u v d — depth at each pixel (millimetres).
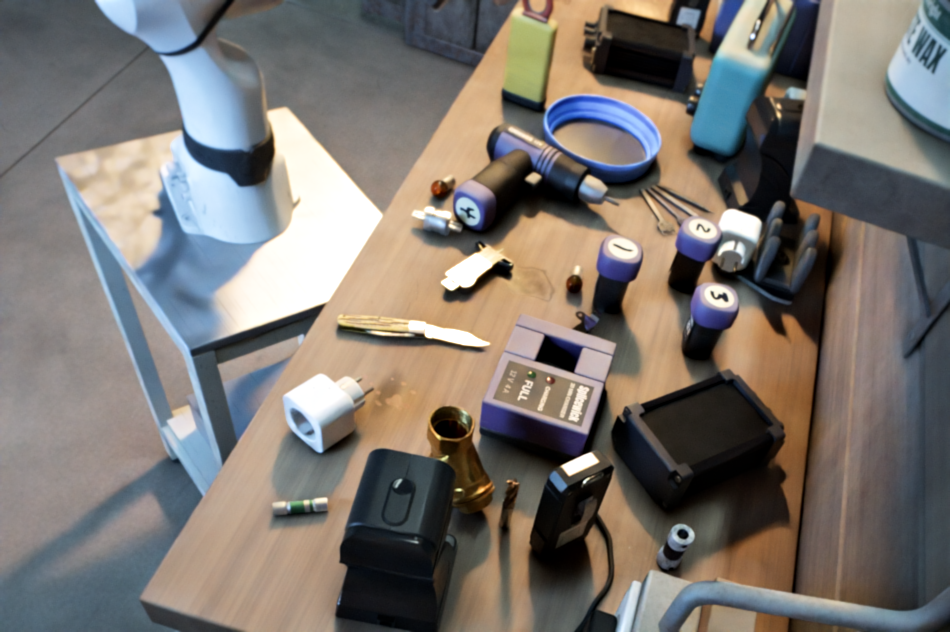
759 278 1093
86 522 1708
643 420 883
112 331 1981
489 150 1128
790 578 876
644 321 1046
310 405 806
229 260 1162
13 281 2004
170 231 1170
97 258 1331
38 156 2247
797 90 1308
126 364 1937
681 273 1065
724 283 1117
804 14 1365
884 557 676
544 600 806
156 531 1727
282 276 1164
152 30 910
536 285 1043
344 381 844
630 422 875
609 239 980
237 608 742
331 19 2875
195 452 1672
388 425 883
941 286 741
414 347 949
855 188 489
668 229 1150
